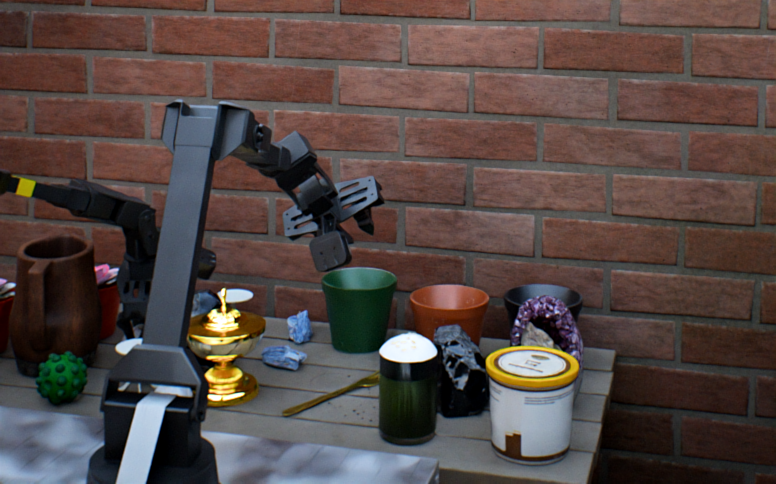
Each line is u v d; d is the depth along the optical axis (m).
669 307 1.789
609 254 1.806
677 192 1.776
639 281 1.797
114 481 1.100
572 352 1.551
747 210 1.754
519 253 1.838
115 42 1.975
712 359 1.780
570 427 1.432
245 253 1.944
